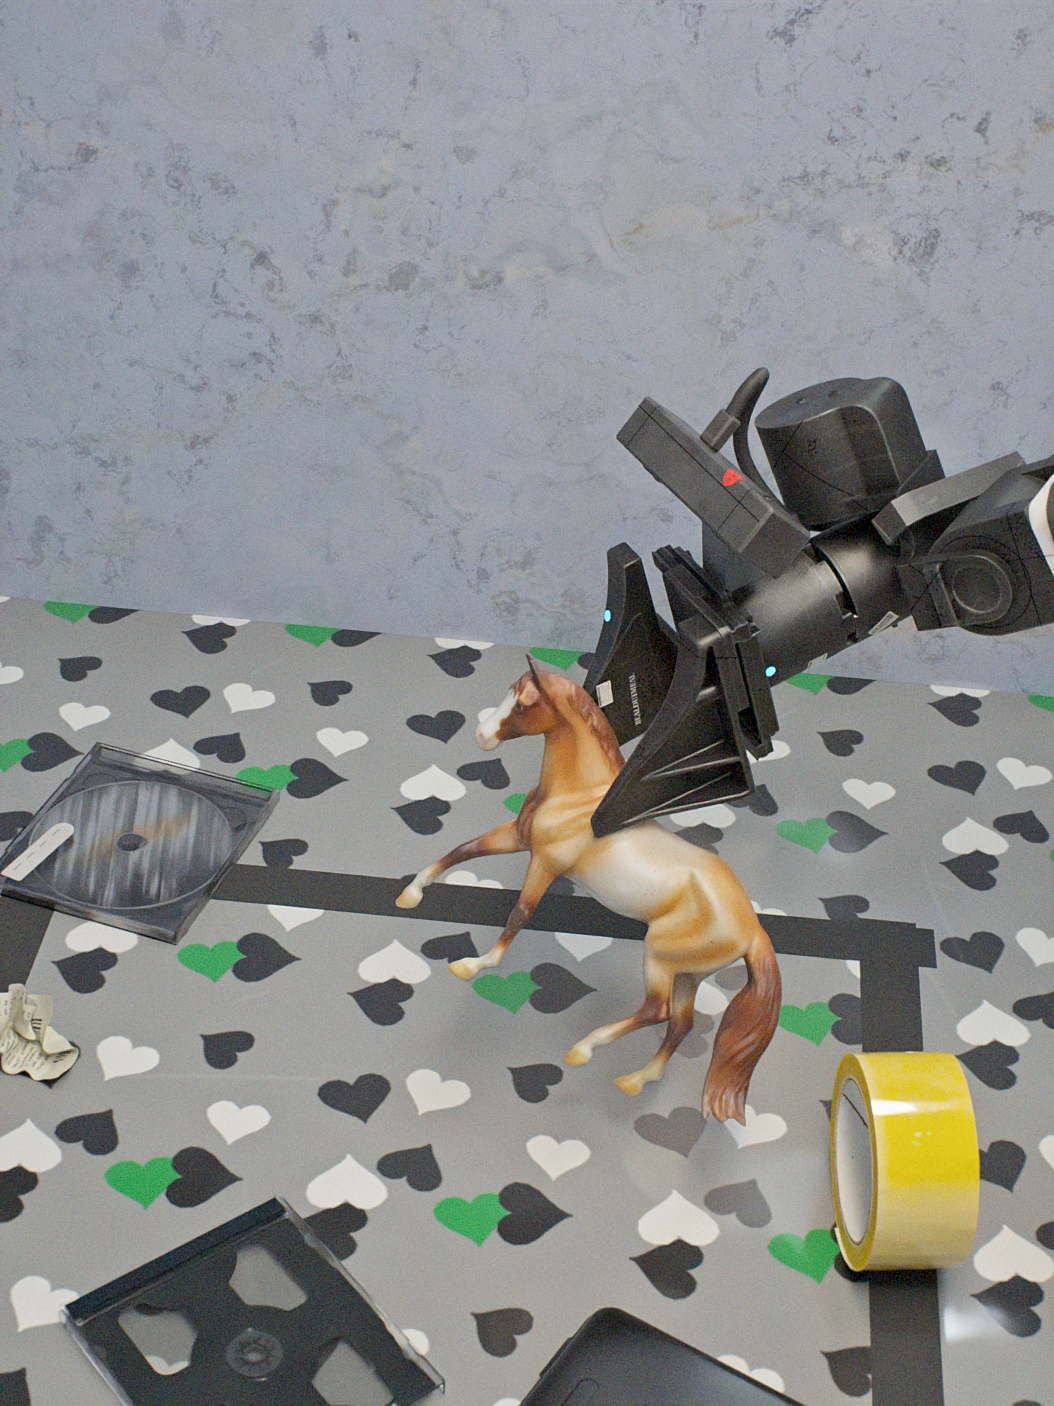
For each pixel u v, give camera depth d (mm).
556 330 1439
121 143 1399
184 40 1357
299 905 1348
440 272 1425
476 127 1369
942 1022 1291
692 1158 1200
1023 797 1462
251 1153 1190
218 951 1314
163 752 1463
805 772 1474
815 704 1535
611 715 1165
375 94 1364
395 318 1446
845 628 1126
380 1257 1137
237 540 1553
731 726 1102
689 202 1382
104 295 1459
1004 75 1317
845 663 1557
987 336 1410
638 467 1488
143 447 1519
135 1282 1106
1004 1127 1227
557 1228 1157
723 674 1079
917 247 1383
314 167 1395
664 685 1174
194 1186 1170
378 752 1472
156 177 1409
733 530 1036
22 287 1461
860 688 1553
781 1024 1284
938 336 1414
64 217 1431
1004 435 1447
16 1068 1229
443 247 1415
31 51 1371
